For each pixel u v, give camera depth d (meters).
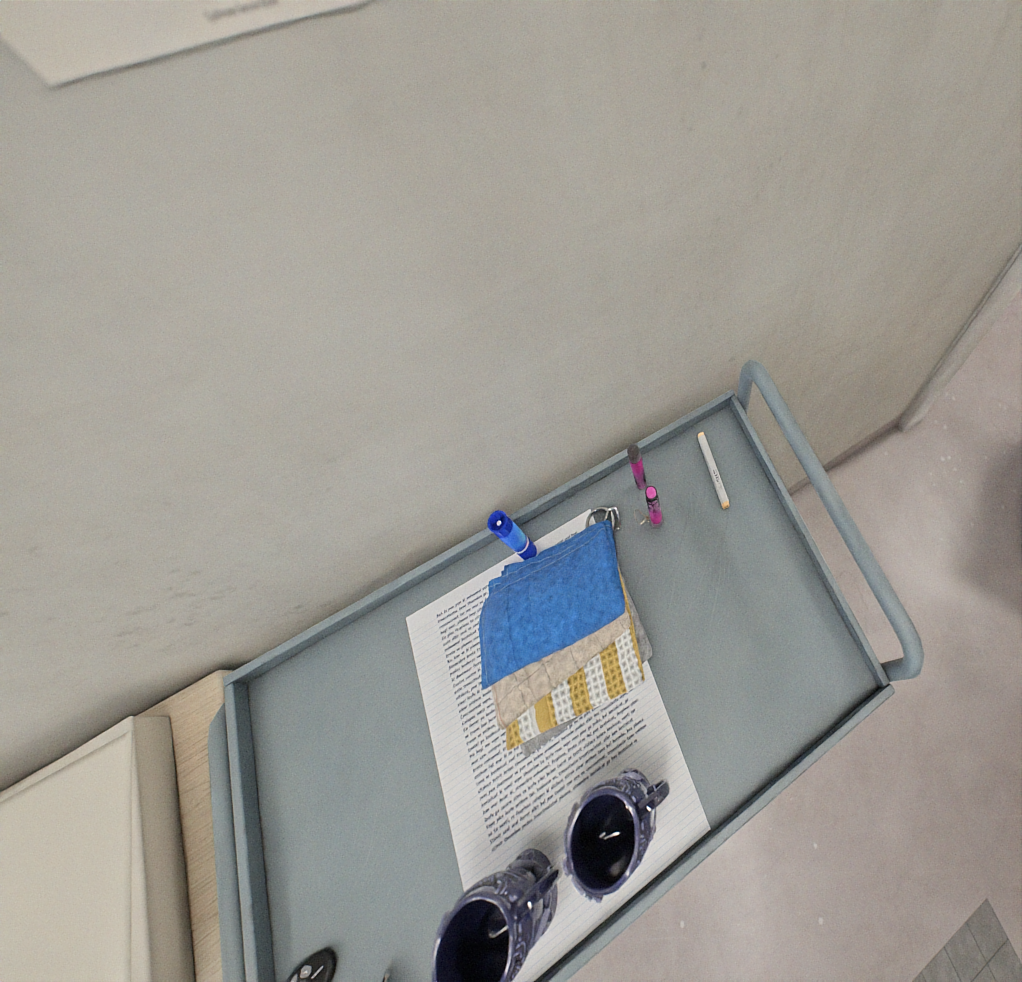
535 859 0.470
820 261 0.674
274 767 0.498
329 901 0.460
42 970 0.425
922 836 1.296
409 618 0.562
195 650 0.533
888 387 1.355
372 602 0.549
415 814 0.490
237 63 0.239
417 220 0.338
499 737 0.521
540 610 0.518
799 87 0.439
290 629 0.603
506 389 0.510
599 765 0.517
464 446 0.538
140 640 0.477
